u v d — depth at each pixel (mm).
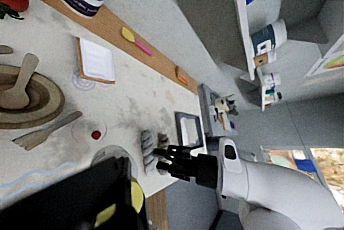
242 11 373
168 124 641
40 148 266
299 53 901
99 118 369
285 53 882
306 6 582
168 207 1615
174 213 1679
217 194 2924
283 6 564
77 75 350
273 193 222
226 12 554
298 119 2275
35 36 304
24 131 255
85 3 364
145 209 102
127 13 524
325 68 1158
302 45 824
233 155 256
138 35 610
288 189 219
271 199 224
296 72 1179
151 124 540
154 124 555
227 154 259
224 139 274
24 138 250
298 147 2357
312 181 227
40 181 257
